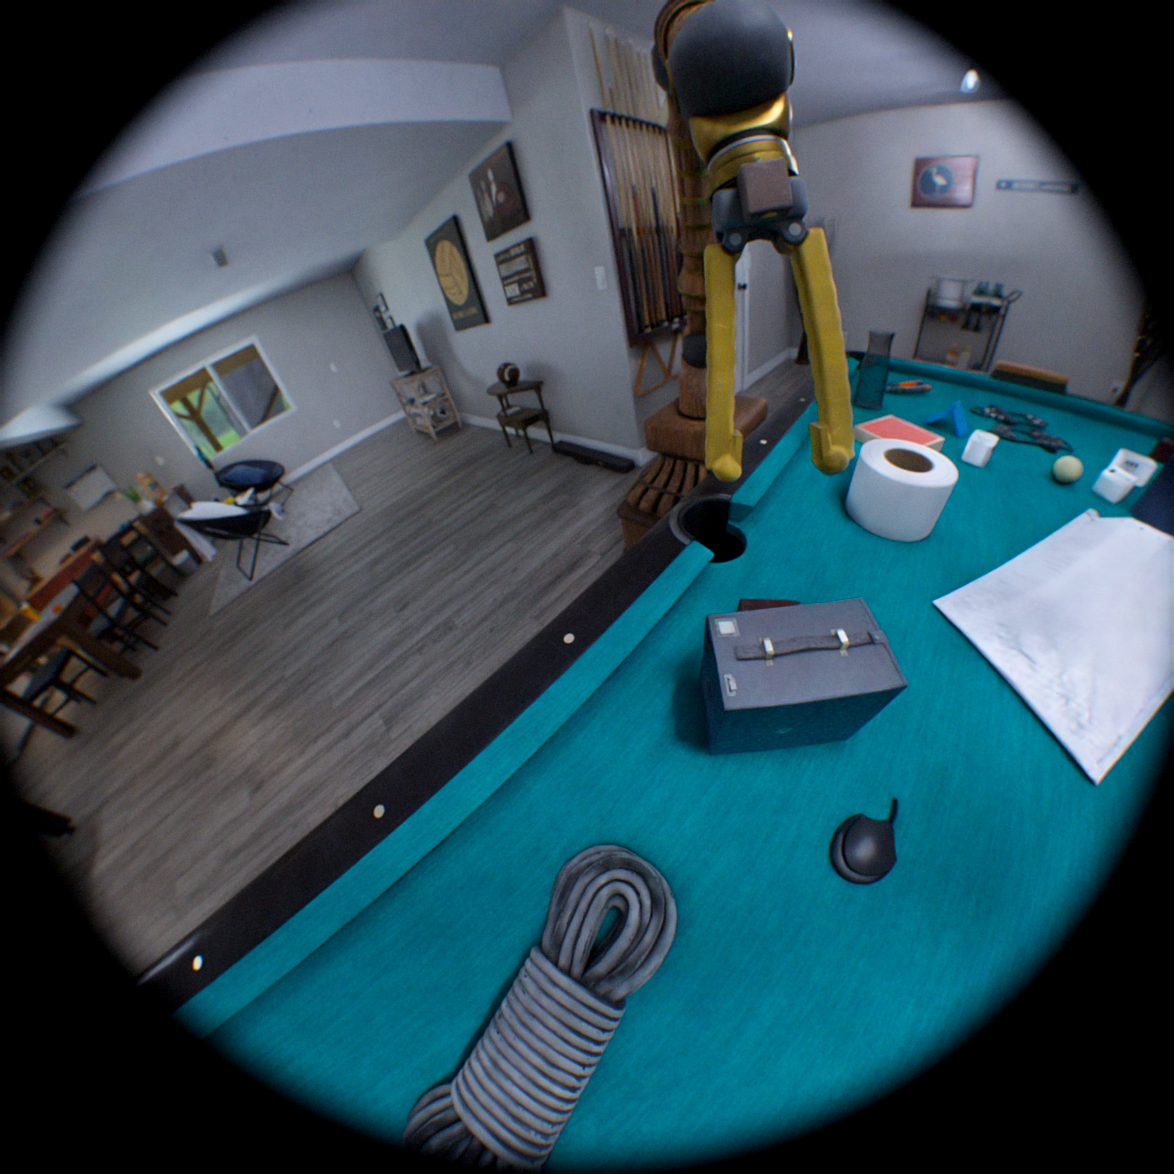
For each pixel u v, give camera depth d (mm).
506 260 1840
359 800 303
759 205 169
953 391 781
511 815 307
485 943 221
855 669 222
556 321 1956
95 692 1696
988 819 187
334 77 700
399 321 3574
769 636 262
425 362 3730
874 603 387
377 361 4480
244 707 1368
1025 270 1499
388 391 4775
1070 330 1455
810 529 511
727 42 118
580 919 211
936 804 215
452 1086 120
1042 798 176
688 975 182
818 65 1084
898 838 209
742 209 183
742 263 2215
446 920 237
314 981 191
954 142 1328
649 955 185
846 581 423
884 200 1951
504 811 311
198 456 3146
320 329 3763
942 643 319
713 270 222
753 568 481
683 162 503
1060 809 162
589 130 1060
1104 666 192
